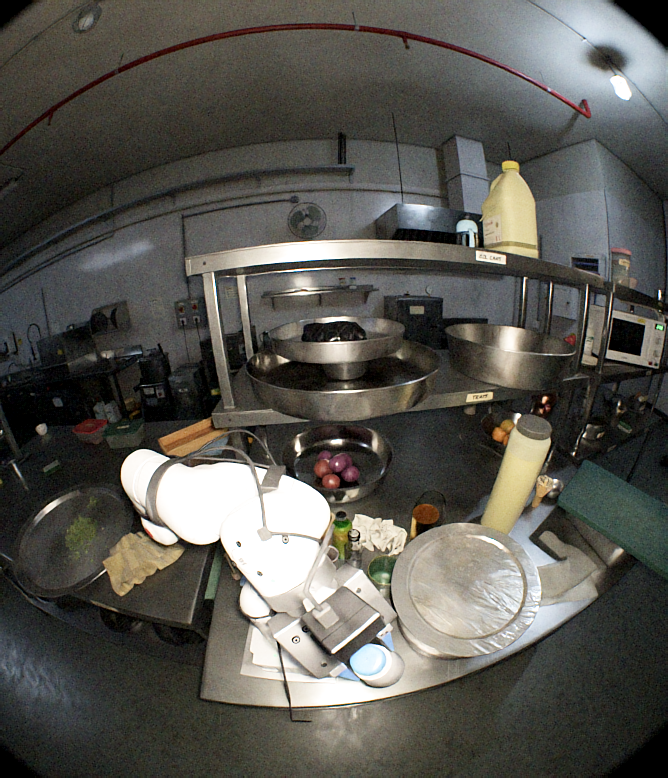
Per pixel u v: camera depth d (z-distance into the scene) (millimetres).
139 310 3083
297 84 1376
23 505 611
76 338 2702
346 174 2677
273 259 504
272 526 209
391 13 512
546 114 1105
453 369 808
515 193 518
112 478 862
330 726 536
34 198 1609
